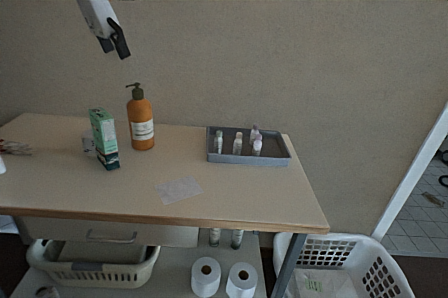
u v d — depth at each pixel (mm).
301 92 1033
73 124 1010
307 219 703
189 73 989
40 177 739
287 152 920
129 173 793
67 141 907
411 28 914
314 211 732
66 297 1027
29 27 901
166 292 1082
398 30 917
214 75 994
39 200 667
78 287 1064
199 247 1282
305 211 728
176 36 921
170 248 1261
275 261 1237
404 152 1185
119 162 834
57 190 703
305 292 1331
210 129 1027
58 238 716
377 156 1195
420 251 1706
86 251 1036
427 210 2063
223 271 1187
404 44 942
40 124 986
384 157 1199
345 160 1205
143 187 746
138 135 868
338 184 1280
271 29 912
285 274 849
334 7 878
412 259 1645
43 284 1042
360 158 1200
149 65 972
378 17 895
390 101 1056
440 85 1023
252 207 721
